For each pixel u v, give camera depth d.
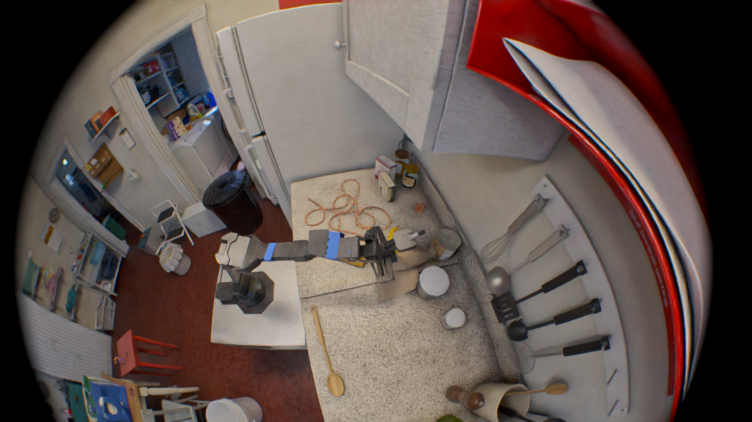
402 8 0.109
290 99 0.543
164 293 1.525
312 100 0.573
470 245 0.646
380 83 0.271
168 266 1.387
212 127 1.746
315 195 0.850
